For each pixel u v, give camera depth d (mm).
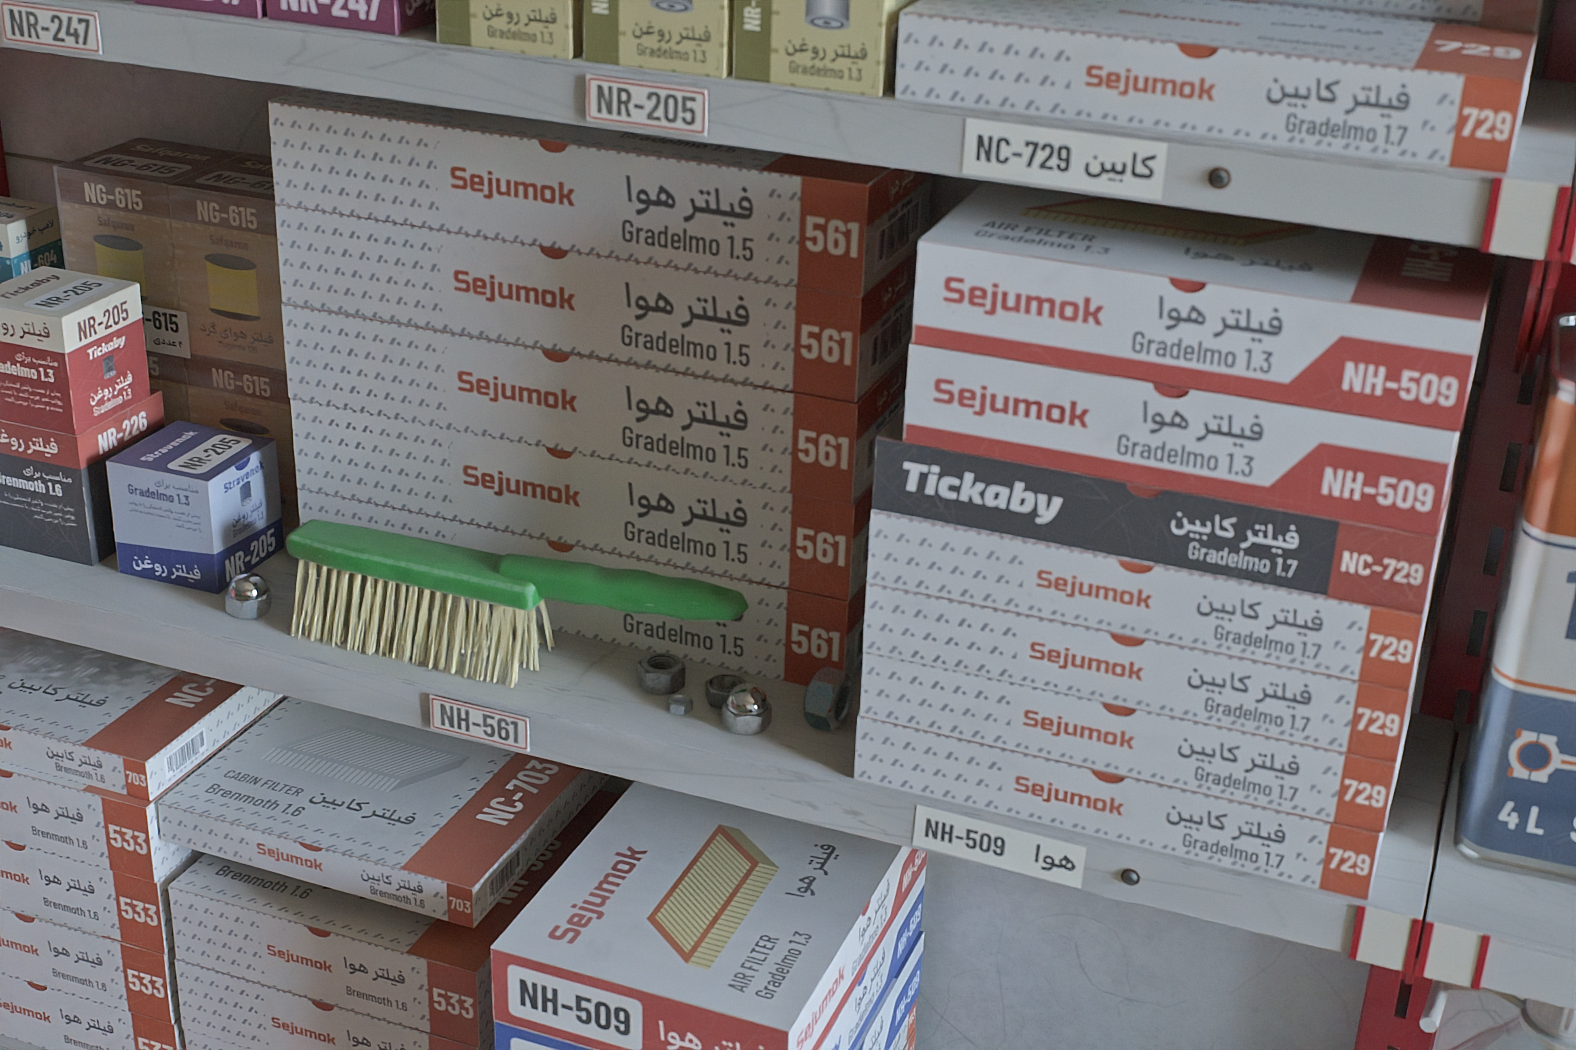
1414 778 1101
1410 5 938
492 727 1146
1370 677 952
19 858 1351
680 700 1141
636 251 1097
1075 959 1349
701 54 949
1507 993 1082
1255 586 955
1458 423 891
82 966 1370
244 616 1213
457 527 1214
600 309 1119
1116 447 953
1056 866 1048
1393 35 900
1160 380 932
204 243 1265
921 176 1117
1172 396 935
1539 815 1007
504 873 1257
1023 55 897
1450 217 853
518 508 1192
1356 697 958
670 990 1123
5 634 1421
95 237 1295
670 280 1097
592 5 959
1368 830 983
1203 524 953
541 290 1128
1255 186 877
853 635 1158
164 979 1346
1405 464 907
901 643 1035
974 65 906
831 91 935
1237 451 933
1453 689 1152
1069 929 1342
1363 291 902
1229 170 879
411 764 1341
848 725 1130
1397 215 860
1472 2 928
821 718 1112
